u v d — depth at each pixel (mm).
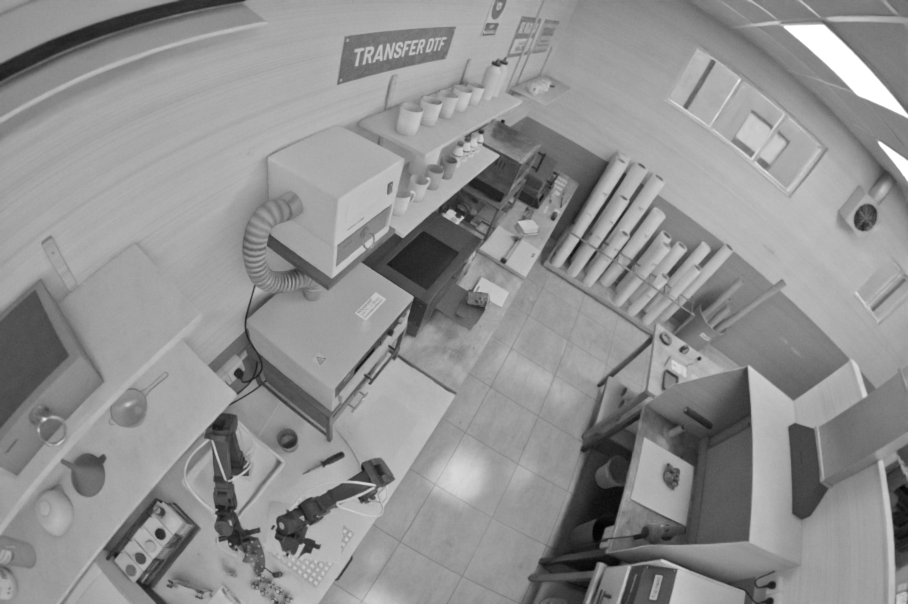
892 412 832
